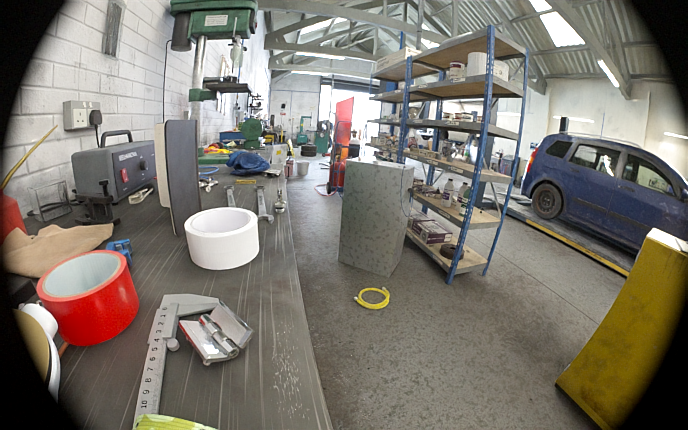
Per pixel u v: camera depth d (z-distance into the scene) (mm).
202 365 134
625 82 2989
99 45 417
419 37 3827
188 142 338
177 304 177
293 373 147
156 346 131
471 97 1896
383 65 2854
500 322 1266
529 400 704
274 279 257
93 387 80
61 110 338
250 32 1016
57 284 112
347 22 7976
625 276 1629
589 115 4455
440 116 2385
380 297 1534
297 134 11956
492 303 1461
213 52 1683
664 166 1238
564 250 2337
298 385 137
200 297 198
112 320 124
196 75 969
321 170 5740
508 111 7543
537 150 3149
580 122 4793
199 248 244
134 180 456
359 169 1654
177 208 308
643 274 442
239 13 884
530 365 901
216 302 197
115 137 630
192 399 106
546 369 849
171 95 1078
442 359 1030
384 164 1608
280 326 191
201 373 128
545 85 5636
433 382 897
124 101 647
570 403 613
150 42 719
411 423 699
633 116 3110
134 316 152
